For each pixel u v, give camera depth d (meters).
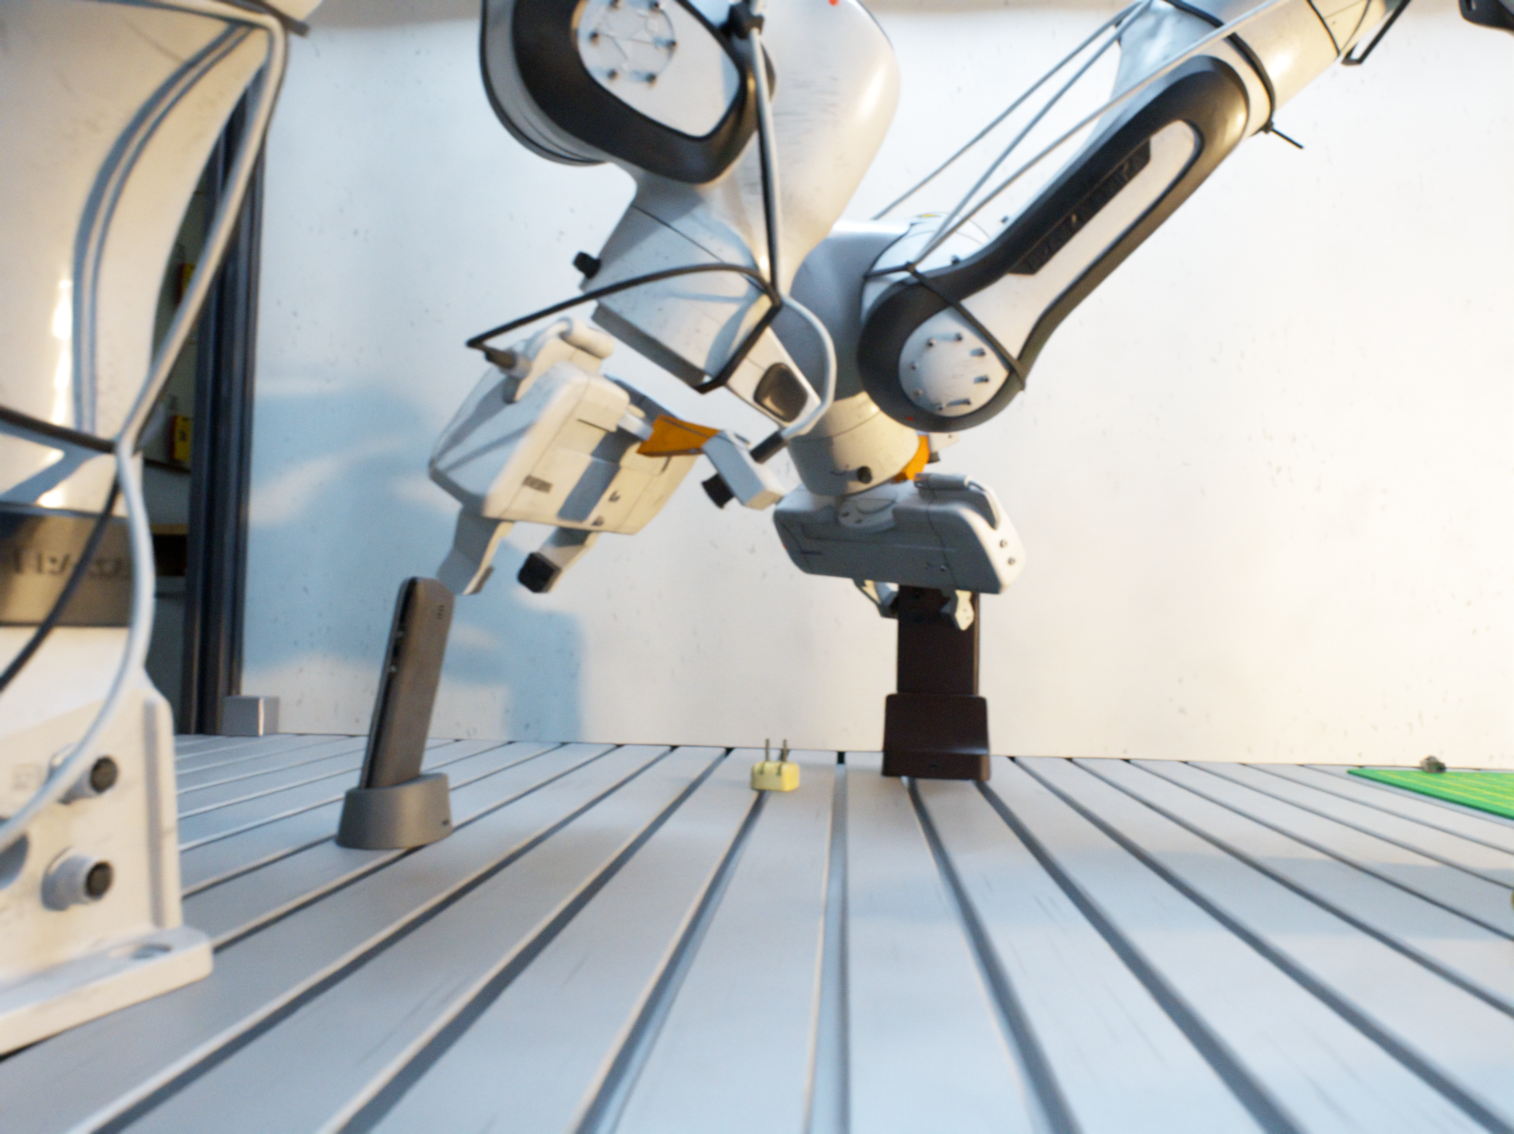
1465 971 0.396
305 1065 0.290
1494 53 1.091
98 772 0.337
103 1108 0.261
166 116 0.359
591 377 0.510
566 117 0.497
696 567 1.128
